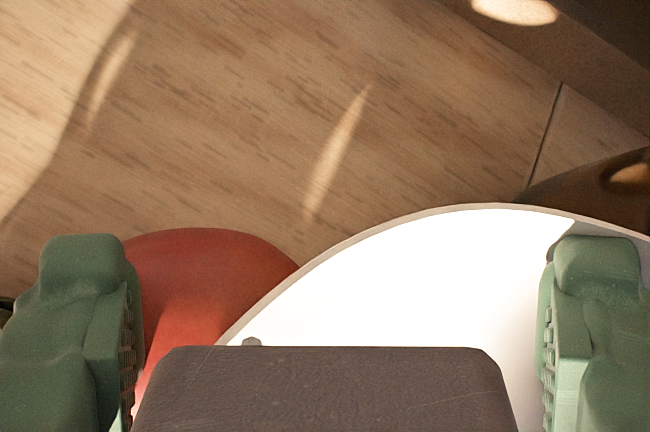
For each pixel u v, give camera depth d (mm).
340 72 306
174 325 204
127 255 215
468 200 321
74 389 156
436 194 316
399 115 314
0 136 252
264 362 89
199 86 281
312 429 79
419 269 201
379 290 203
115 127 267
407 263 198
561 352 163
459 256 200
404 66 318
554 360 168
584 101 355
